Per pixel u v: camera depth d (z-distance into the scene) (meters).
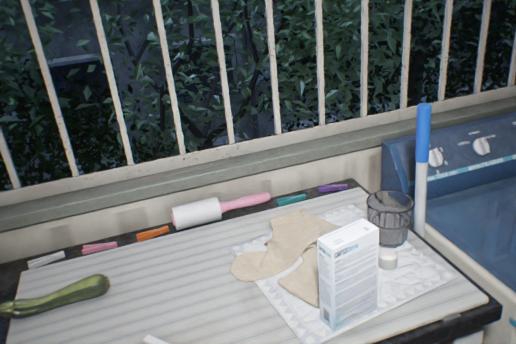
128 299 0.804
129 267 0.886
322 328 0.707
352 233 0.661
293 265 0.848
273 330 0.713
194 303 0.781
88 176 0.990
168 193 1.008
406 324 0.702
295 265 0.848
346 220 0.967
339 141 1.114
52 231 0.965
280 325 0.721
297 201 1.080
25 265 0.940
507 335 0.852
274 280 0.815
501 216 1.211
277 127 1.097
